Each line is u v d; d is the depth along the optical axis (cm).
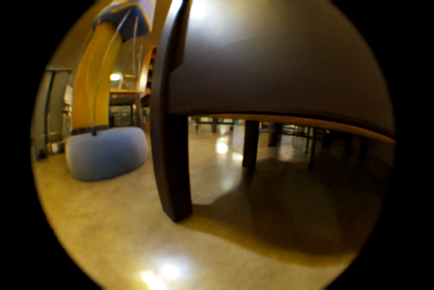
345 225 7.9
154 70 16.7
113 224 13.8
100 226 11.1
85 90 27.8
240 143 113.6
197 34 10.9
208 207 26.4
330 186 26.6
